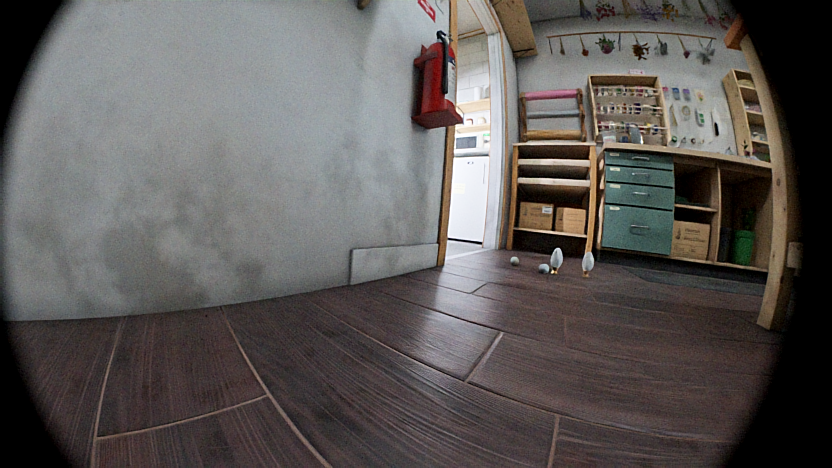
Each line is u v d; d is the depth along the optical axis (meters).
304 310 0.367
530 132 1.937
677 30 0.810
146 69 0.167
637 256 1.137
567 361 0.238
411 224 0.733
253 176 0.346
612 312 0.395
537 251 1.830
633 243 1.127
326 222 0.482
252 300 0.363
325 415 0.155
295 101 0.382
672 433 0.072
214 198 0.298
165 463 0.059
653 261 1.050
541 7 1.661
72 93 0.086
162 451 0.065
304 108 0.400
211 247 0.301
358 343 0.288
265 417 0.136
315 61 0.394
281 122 0.369
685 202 0.889
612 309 0.414
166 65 0.189
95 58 0.097
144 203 0.210
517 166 1.698
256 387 0.168
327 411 0.160
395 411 0.171
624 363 0.203
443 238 0.890
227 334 0.241
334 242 0.504
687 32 0.729
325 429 0.140
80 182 0.127
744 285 0.413
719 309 0.271
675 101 1.058
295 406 0.158
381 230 0.624
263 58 0.311
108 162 0.158
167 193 0.237
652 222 1.032
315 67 0.398
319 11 0.366
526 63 2.087
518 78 2.173
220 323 0.262
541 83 2.010
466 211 2.106
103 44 0.098
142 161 0.199
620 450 0.086
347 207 0.523
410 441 0.137
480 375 0.229
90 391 0.063
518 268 0.948
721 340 0.153
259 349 0.230
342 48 0.438
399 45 0.586
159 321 0.211
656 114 1.237
